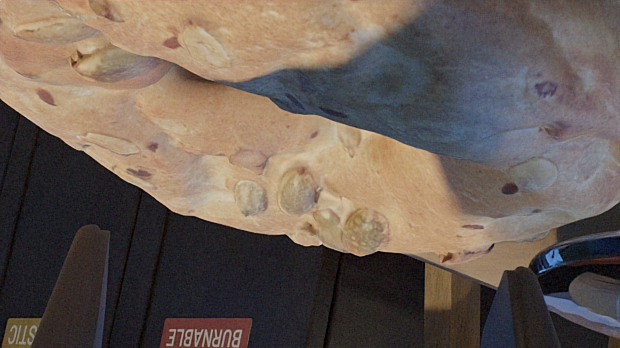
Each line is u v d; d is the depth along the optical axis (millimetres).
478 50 139
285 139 190
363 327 1226
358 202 196
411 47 139
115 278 1438
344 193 195
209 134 189
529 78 144
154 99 184
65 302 135
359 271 1228
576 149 161
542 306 143
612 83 150
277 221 204
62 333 132
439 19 137
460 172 174
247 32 138
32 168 1650
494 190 173
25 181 1649
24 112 188
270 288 1253
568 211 180
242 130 188
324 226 201
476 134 147
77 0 143
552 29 144
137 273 1411
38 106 186
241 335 1262
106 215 1495
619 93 152
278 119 187
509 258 333
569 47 146
